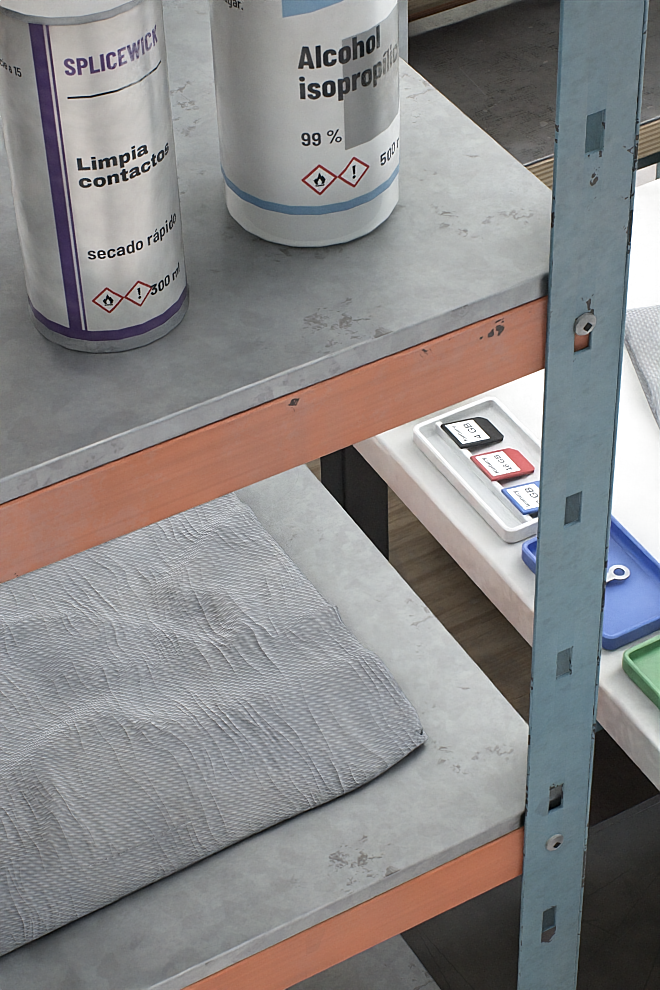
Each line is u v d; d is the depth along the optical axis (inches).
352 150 35.87
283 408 35.09
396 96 36.25
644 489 52.92
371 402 36.02
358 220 36.85
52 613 49.29
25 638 48.69
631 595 50.19
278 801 45.42
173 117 40.07
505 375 37.26
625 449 53.97
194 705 47.12
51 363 35.05
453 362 36.43
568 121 34.37
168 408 34.17
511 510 52.21
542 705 43.21
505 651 83.77
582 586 41.60
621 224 36.33
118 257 34.05
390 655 48.68
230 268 36.73
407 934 75.04
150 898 44.07
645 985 73.27
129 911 43.85
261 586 49.77
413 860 44.57
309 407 35.37
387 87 35.71
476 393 37.16
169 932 43.45
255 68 34.87
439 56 66.46
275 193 36.34
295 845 44.93
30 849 44.27
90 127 32.44
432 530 53.58
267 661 48.10
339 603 49.89
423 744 46.79
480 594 86.01
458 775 46.14
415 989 58.34
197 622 49.08
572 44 33.47
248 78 35.11
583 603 41.93
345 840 44.99
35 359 35.14
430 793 45.81
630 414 54.91
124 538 51.11
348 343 35.20
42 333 35.54
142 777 45.64
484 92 64.96
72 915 43.55
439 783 46.00
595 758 90.76
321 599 49.50
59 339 35.27
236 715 46.66
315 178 36.01
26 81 32.13
